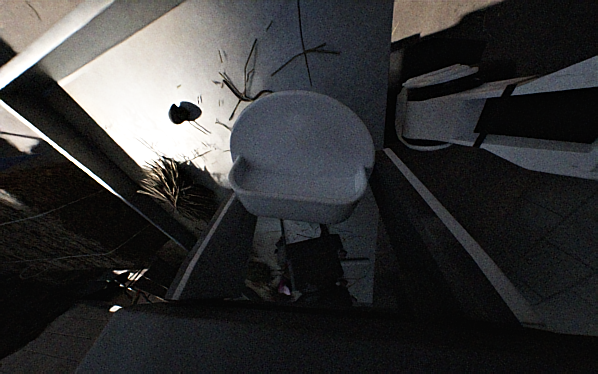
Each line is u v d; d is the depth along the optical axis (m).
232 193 0.075
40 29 0.816
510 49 0.684
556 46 0.664
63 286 2.031
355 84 0.210
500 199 1.165
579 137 0.196
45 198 0.384
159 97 0.248
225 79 0.220
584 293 0.904
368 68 0.198
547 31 0.641
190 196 0.321
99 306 2.674
